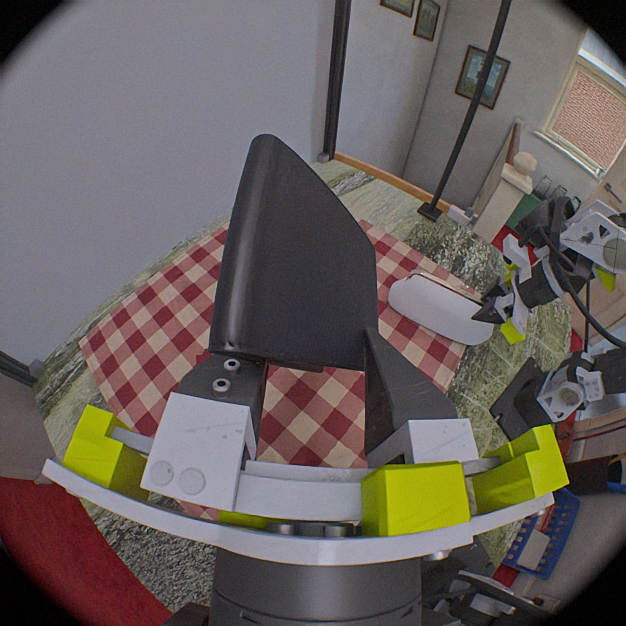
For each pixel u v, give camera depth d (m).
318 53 0.456
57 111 0.182
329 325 0.097
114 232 0.391
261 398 0.095
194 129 0.395
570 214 0.227
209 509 0.280
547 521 0.726
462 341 0.422
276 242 0.078
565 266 0.222
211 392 0.074
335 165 0.752
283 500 0.050
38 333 0.330
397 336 0.444
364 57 1.016
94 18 0.122
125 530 0.237
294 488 0.053
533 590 0.459
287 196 0.086
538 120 1.342
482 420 0.363
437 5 0.974
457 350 0.433
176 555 0.232
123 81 0.233
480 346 0.439
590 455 0.798
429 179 2.558
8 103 0.110
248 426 0.064
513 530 0.250
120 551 0.214
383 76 1.255
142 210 0.417
